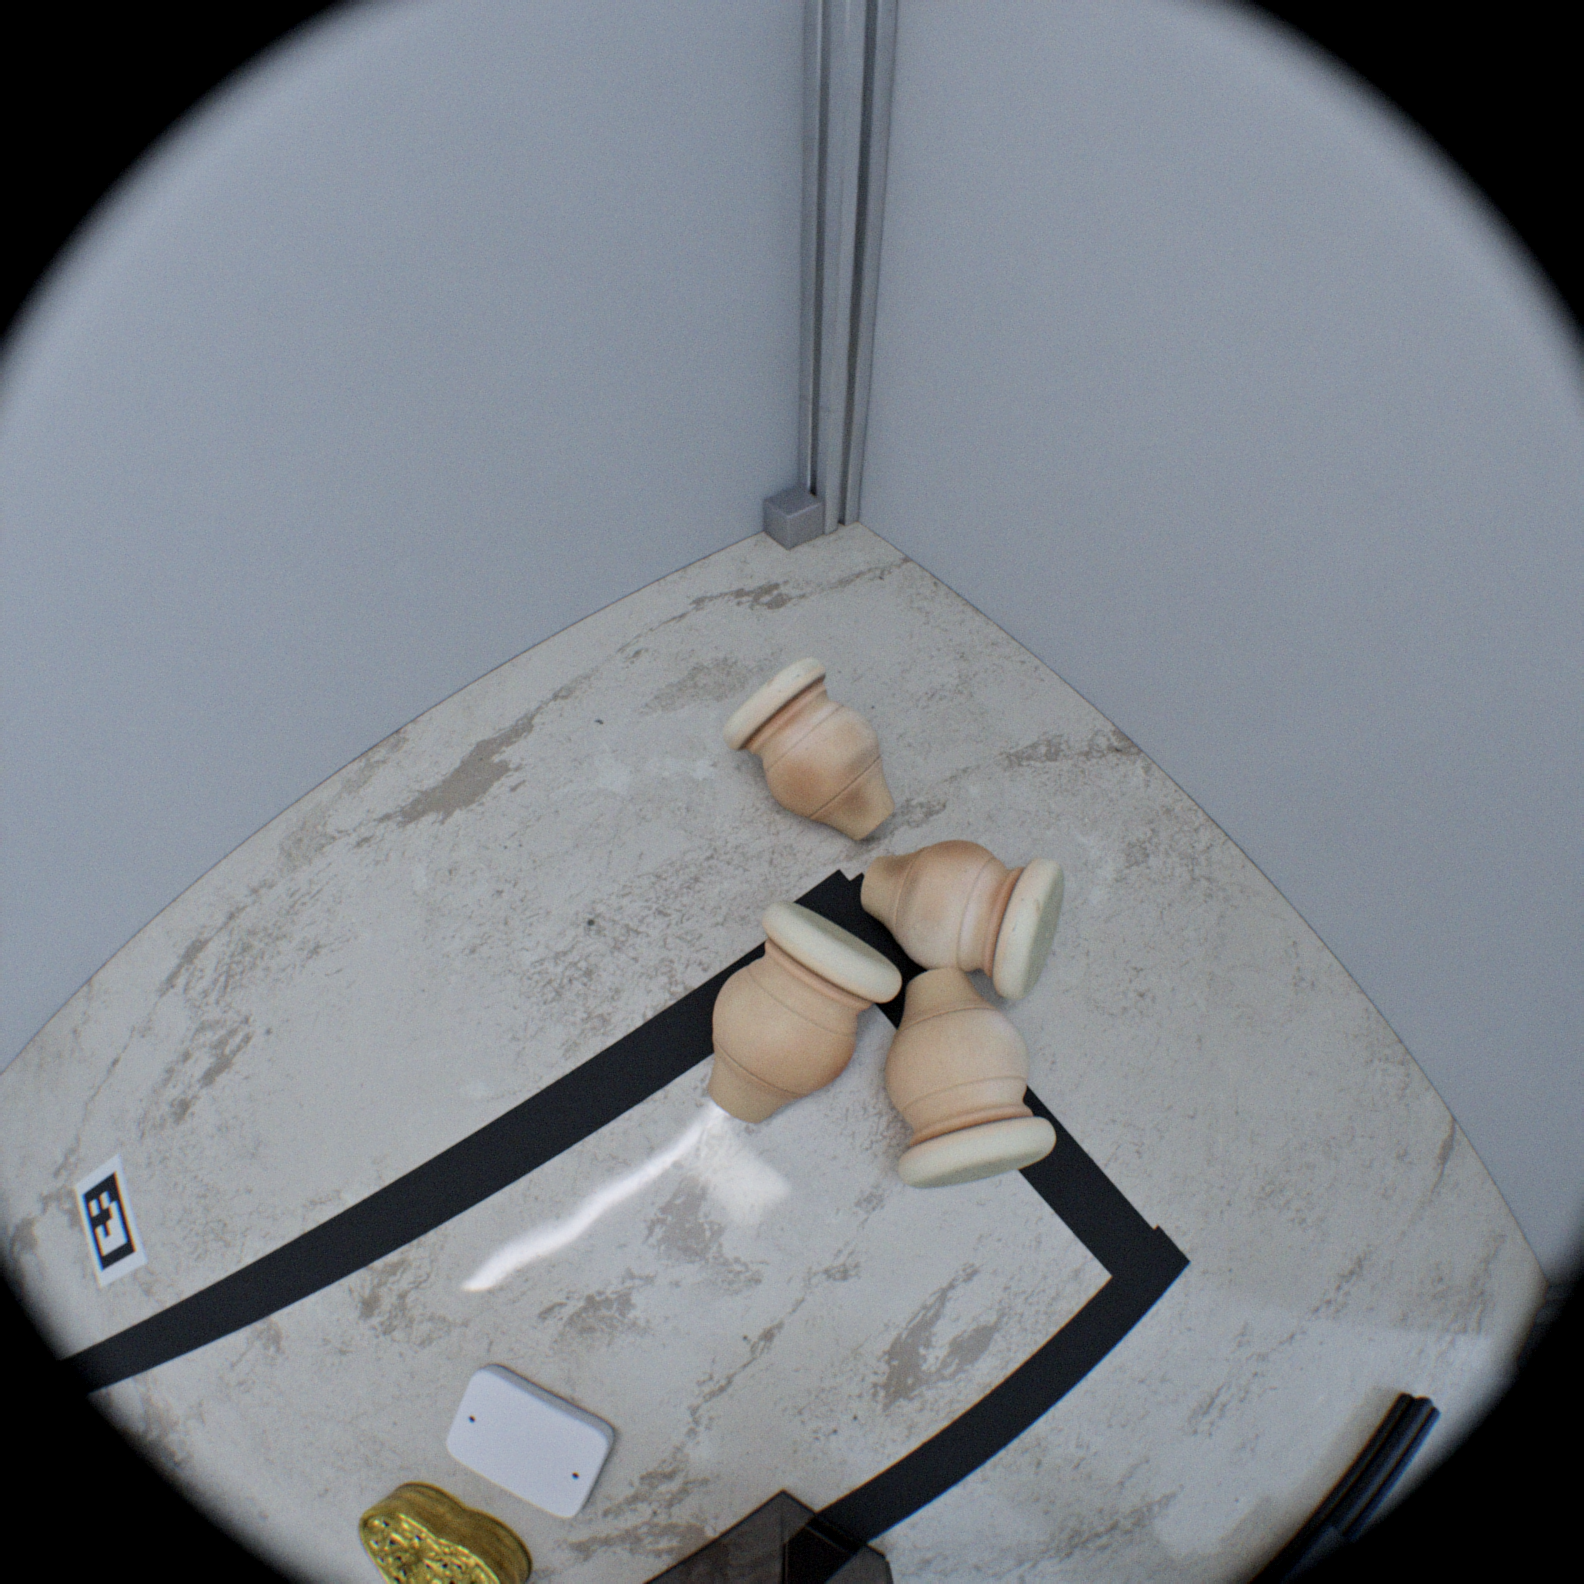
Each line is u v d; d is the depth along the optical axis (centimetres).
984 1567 15.7
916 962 31.0
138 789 27.1
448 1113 28.7
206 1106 26.7
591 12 13.2
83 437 13.3
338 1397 18.9
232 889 34.6
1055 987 32.8
